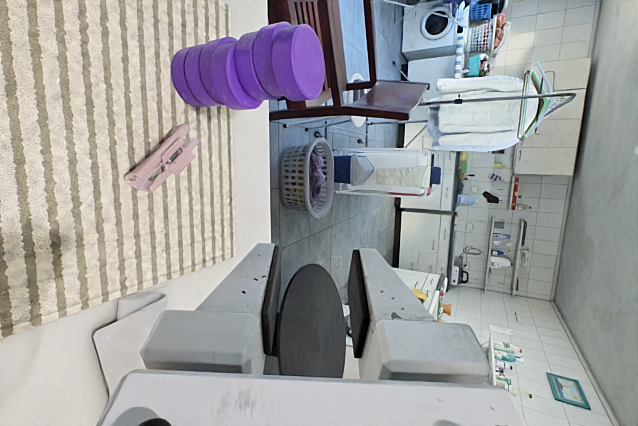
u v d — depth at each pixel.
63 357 0.364
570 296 3.835
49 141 0.329
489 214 4.743
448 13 3.605
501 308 4.324
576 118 3.856
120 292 0.412
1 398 0.317
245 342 0.061
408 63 4.930
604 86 3.415
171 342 0.060
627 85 2.859
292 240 2.256
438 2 4.145
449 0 3.376
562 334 3.689
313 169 2.044
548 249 4.465
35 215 0.324
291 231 2.232
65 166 0.344
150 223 0.442
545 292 4.566
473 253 4.910
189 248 0.508
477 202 4.716
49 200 0.334
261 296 0.078
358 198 3.429
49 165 0.331
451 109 2.402
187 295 0.518
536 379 2.923
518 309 4.300
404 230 4.969
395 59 4.260
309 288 1.673
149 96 0.422
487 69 4.147
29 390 0.338
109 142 0.382
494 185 4.651
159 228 0.456
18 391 0.329
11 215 0.308
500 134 2.258
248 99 0.422
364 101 1.349
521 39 4.224
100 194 0.379
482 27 4.091
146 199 0.433
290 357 1.556
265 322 0.080
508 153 4.504
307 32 0.370
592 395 2.732
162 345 0.059
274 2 1.156
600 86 3.535
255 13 0.600
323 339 1.908
